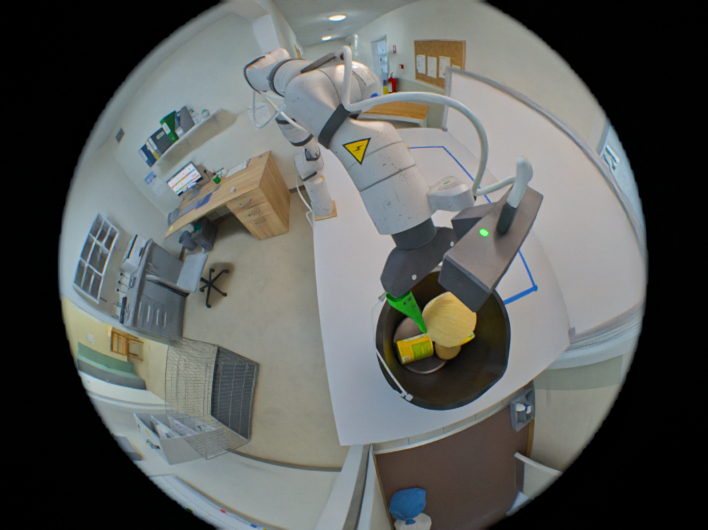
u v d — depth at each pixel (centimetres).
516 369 43.7
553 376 62.3
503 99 46.6
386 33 120.2
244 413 116.0
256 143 155.7
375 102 9.6
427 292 49.0
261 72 15.6
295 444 102.3
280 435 106.7
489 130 73.1
